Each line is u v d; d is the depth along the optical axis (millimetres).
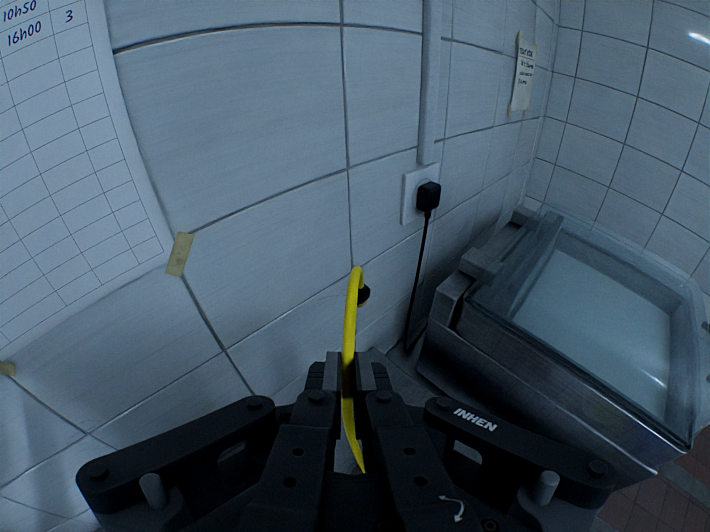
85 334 180
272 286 314
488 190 634
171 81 150
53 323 153
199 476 54
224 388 334
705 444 680
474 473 69
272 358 374
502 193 723
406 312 618
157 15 118
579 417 300
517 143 648
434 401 82
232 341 309
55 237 136
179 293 236
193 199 207
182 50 143
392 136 328
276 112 219
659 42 339
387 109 300
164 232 199
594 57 514
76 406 190
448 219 545
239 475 68
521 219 550
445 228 554
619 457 253
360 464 182
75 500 210
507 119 538
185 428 61
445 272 672
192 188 202
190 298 246
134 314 210
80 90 109
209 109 180
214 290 262
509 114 527
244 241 261
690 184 445
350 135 285
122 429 241
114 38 108
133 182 164
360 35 226
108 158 144
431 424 75
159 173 178
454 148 438
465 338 430
